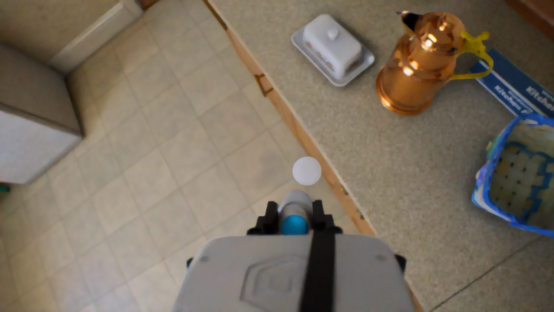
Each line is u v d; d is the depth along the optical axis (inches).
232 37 47.31
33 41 63.47
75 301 62.74
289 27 25.57
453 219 19.84
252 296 4.09
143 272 60.83
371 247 5.10
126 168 66.65
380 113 22.51
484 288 18.43
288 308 3.84
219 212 60.22
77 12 64.20
